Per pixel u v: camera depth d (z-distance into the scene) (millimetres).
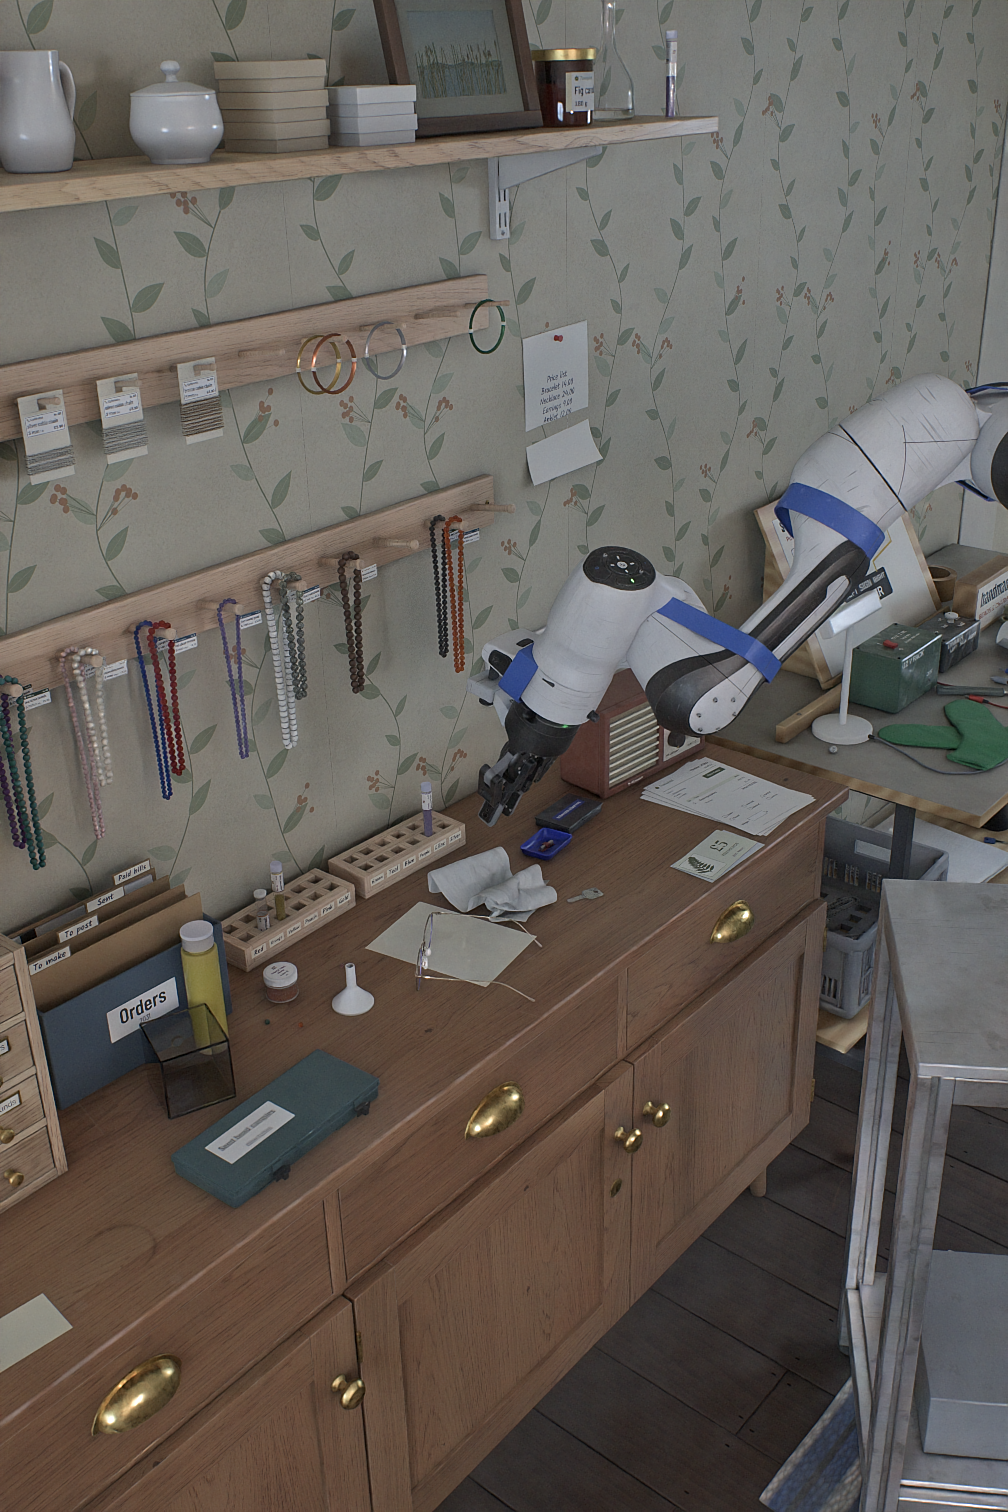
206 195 1585
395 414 1894
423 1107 1576
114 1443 1383
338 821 2018
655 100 2132
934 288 2982
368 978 1793
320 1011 1735
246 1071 1637
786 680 2684
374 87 1524
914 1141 1622
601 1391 2203
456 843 2070
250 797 1876
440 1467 1831
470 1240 1742
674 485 2439
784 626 1413
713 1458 2094
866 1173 2087
